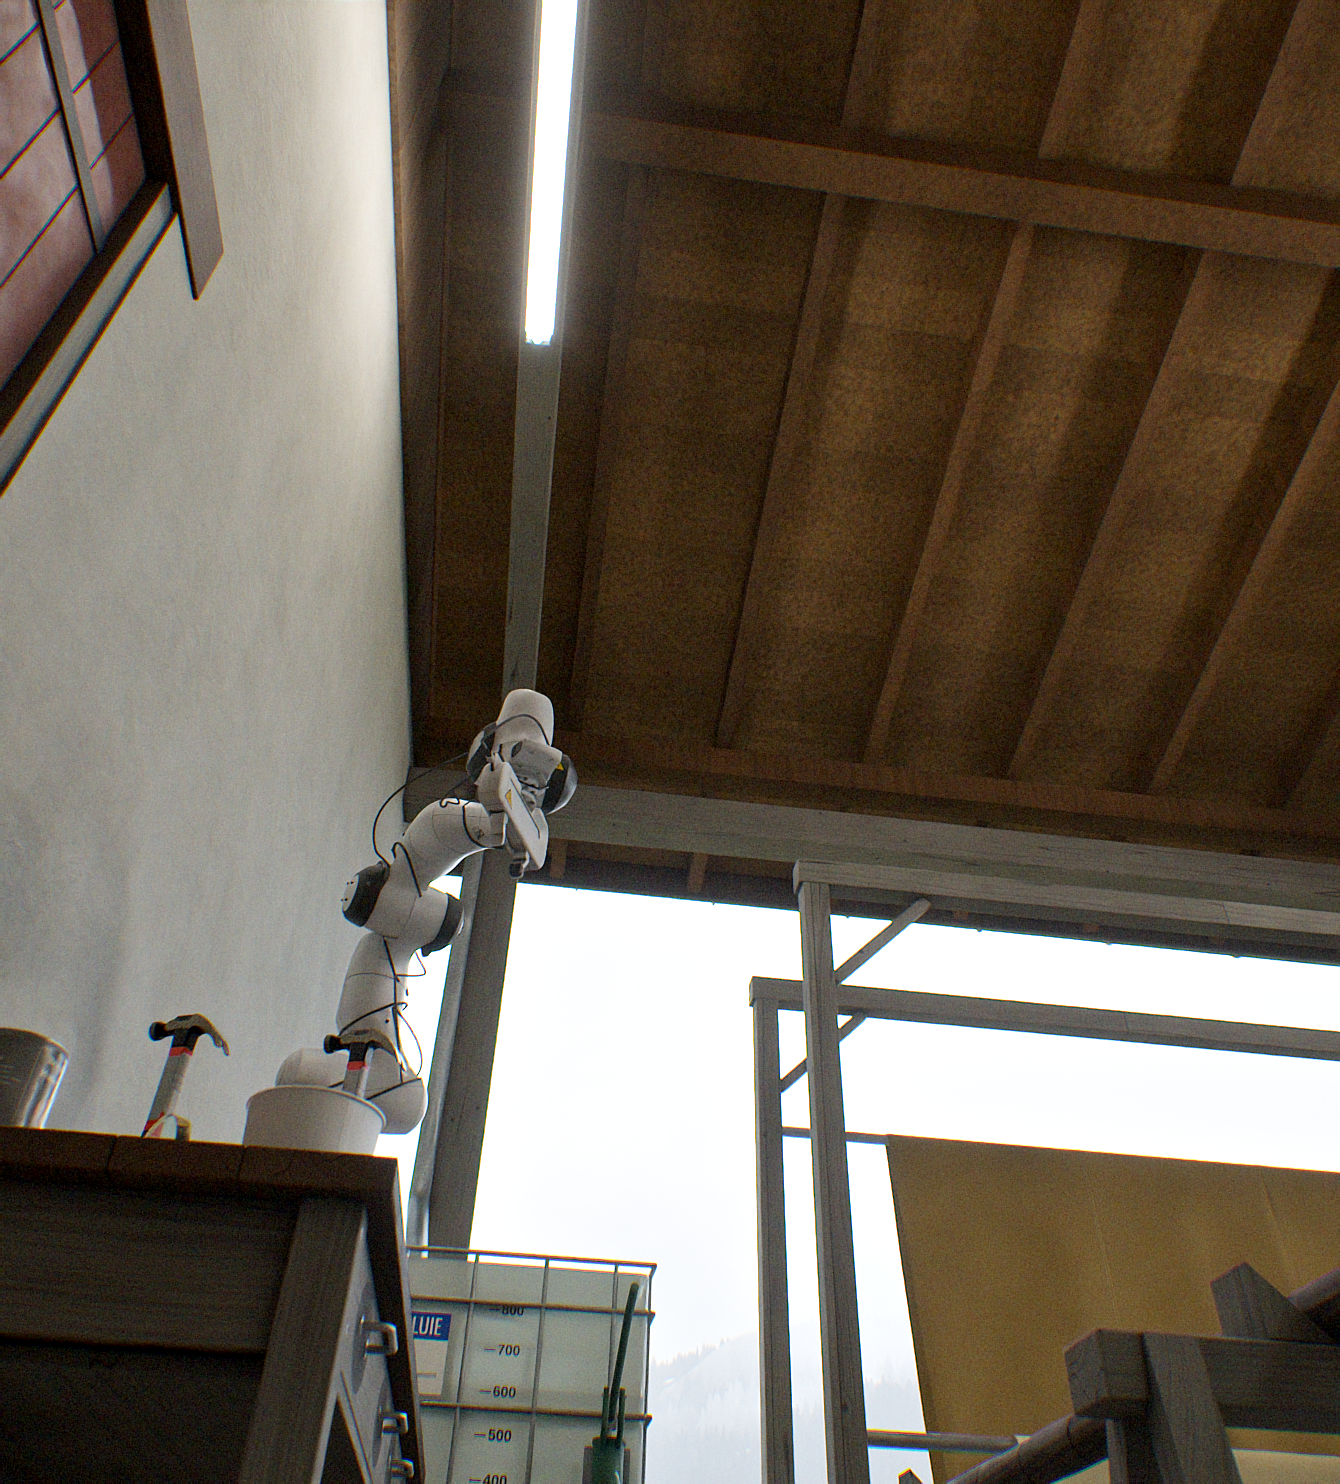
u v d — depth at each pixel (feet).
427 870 6.972
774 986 15.862
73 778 5.982
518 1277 11.244
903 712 20.802
